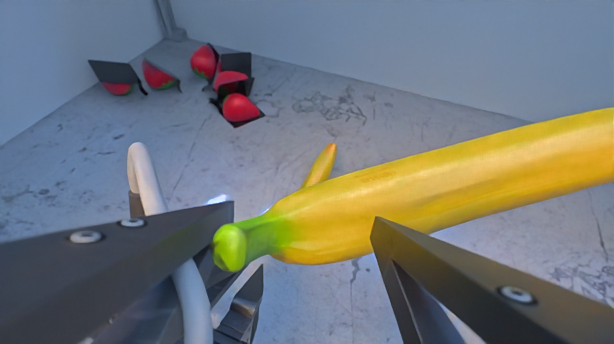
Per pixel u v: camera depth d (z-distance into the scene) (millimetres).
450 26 587
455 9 563
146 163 95
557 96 623
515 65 603
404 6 586
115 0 630
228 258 70
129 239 51
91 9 587
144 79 668
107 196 457
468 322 53
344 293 389
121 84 584
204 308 65
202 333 61
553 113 652
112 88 585
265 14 689
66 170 483
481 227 477
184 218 69
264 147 556
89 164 495
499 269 59
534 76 608
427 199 113
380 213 106
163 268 56
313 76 735
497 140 124
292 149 559
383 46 659
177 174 497
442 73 663
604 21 508
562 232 484
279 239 86
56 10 527
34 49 512
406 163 124
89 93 619
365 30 645
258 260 409
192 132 567
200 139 556
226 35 765
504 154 116
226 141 558
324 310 373
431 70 665
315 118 626
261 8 681
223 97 607
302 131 595
